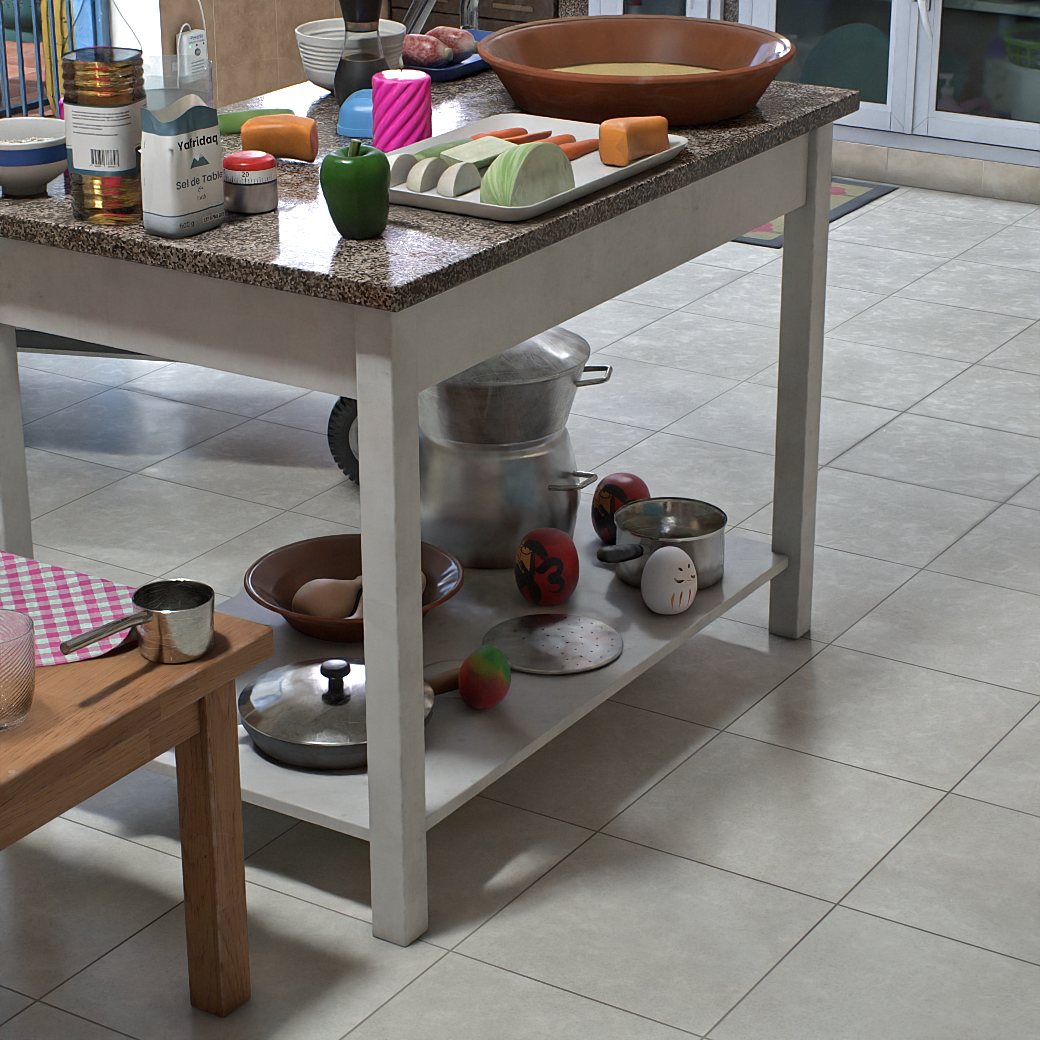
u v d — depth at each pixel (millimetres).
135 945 2879
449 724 3113
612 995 2779
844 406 4608
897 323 5079
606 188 2908
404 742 2778
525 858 3063
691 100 3158
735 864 3048
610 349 4926
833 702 3462
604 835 3116
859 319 5105
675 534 3616
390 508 2671
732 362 4849
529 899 2972
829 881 3010
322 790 2953
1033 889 2991
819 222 3430
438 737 3080
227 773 2648
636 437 4457
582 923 2922
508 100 3346
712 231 3195
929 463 4331
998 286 5320
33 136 2945
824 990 2788
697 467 4316
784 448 3559
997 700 3467
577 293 2933
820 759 3304
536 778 3257
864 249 5590
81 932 2906
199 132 2695
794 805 3187
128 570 3902
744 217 3264
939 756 3311
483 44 3309
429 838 3110
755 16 6178
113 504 4163
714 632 3680
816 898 2973
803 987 2793
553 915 2938
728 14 6246
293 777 2984
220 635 2593
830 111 3328
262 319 2702
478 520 3525
